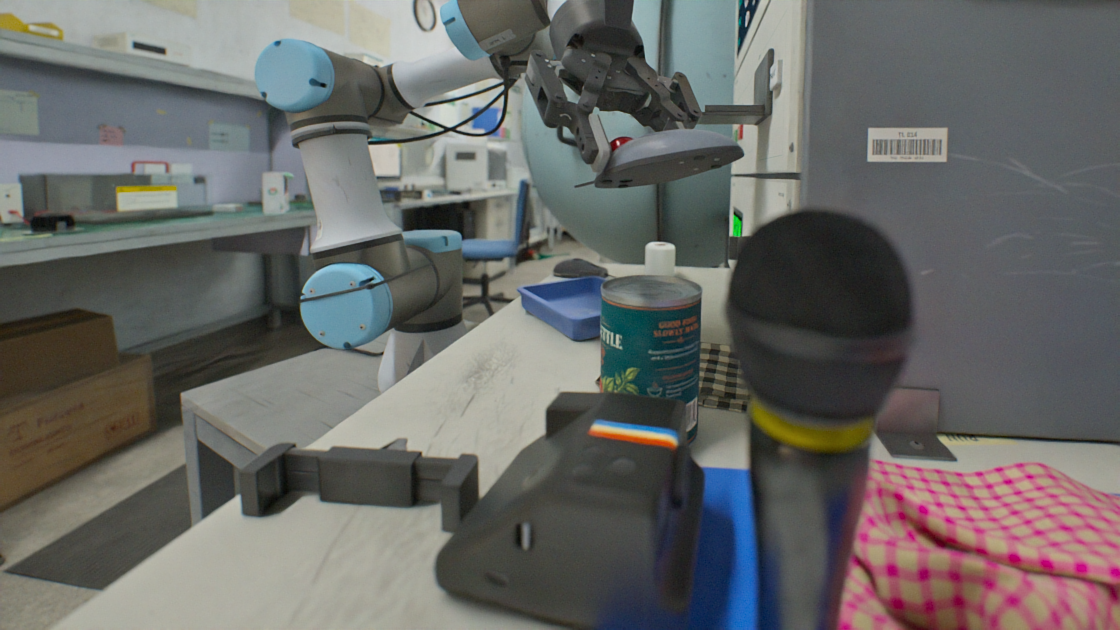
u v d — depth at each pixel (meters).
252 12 2.296
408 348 0.566
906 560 0.164
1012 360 0.289
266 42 2.384
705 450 0.282
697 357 0.282
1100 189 0.277
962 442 0.291
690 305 0.270
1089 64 0.273
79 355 1.300
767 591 0.124
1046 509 0.207
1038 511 0.207
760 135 0.460
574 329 0.458
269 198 1.717
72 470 1.245
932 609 0.158
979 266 0.288
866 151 0.292
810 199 0.298
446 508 0.210
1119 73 0.272
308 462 0.229
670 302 0.262
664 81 0.380
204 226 1.406
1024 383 0.289
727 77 1.059
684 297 0.281
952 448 0.285
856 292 0.102
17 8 1.430
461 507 0.211
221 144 2.113
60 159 1.530
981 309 0.290
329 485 0.226
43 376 1.223
